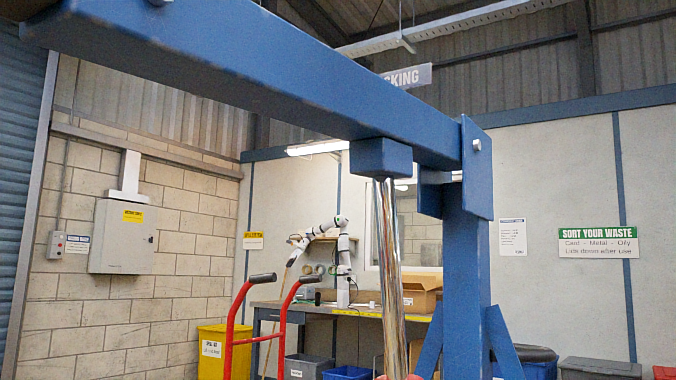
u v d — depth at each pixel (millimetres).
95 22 315
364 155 681
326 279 4657
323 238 4428
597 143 3518
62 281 3818
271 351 4889
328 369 4131
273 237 5128
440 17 7368
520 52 7176
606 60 6484
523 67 7103
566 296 3466
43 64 3786
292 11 7021
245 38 431
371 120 622
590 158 3527
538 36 7059
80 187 3991
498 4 3191
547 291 3542
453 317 973
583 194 3514
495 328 959
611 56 6483
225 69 408
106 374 4066
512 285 3686
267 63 454
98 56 370
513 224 3754
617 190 3392
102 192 4150
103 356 4055
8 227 3468
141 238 4244
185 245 4851
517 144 3842
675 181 3214
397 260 706
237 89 456
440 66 7872
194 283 4913
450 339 969
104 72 4472
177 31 367
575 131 3616
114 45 350
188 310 4825
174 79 425
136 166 4358
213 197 5209
